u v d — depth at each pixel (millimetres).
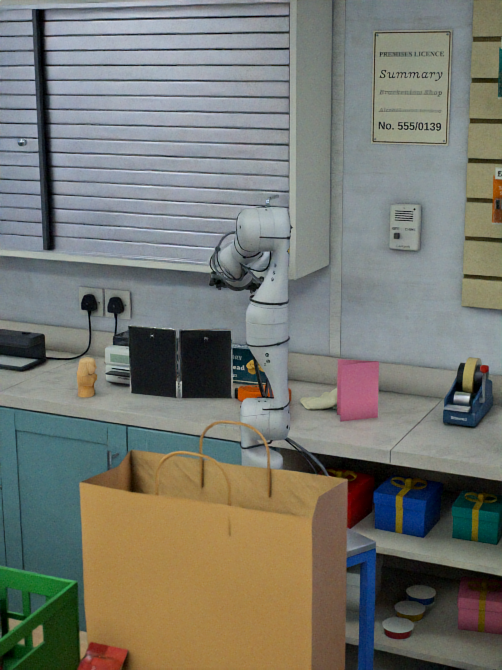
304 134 2880
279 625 1405
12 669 1486
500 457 2605
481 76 2825
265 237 2333
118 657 1495
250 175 2950
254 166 2936
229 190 2982
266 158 2917
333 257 3118
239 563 1408
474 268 2937
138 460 1597
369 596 2558
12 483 3169
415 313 3054
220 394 3067
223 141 2958
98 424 2998
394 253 3043
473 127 2860
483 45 2806
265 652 1421
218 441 2850
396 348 3100
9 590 3261
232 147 2951
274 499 1531
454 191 2937
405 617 2920
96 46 3059
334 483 1488
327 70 2981
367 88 2977
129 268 3411
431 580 3155
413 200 2989
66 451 3068
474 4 2794
